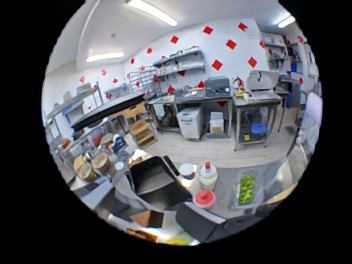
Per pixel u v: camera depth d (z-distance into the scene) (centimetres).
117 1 32.0
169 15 110.7
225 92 132.4
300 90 61.9
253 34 115.9
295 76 111.6
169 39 198.4
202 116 191.3
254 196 11.9
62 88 75.3
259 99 81.6
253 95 95.9
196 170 35.8
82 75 145.5
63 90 80.1
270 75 72.1
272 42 130.1
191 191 25.3
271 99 73.7
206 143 163.8
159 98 209.1
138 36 158.1
